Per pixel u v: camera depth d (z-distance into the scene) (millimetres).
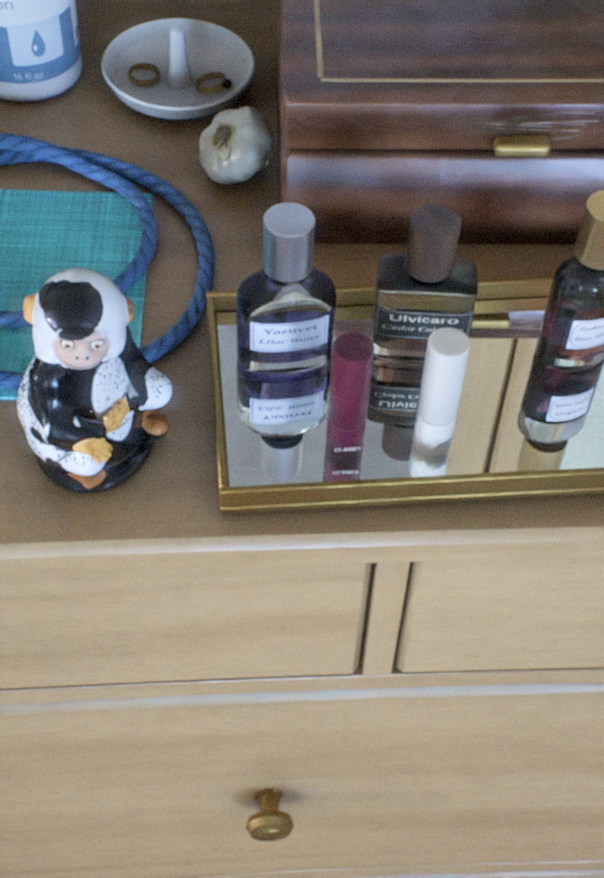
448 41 731
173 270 749
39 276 740
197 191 796
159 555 629
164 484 648
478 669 759
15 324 707
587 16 749
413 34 734
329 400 626
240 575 670
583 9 754
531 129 709
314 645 729
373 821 913
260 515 637
